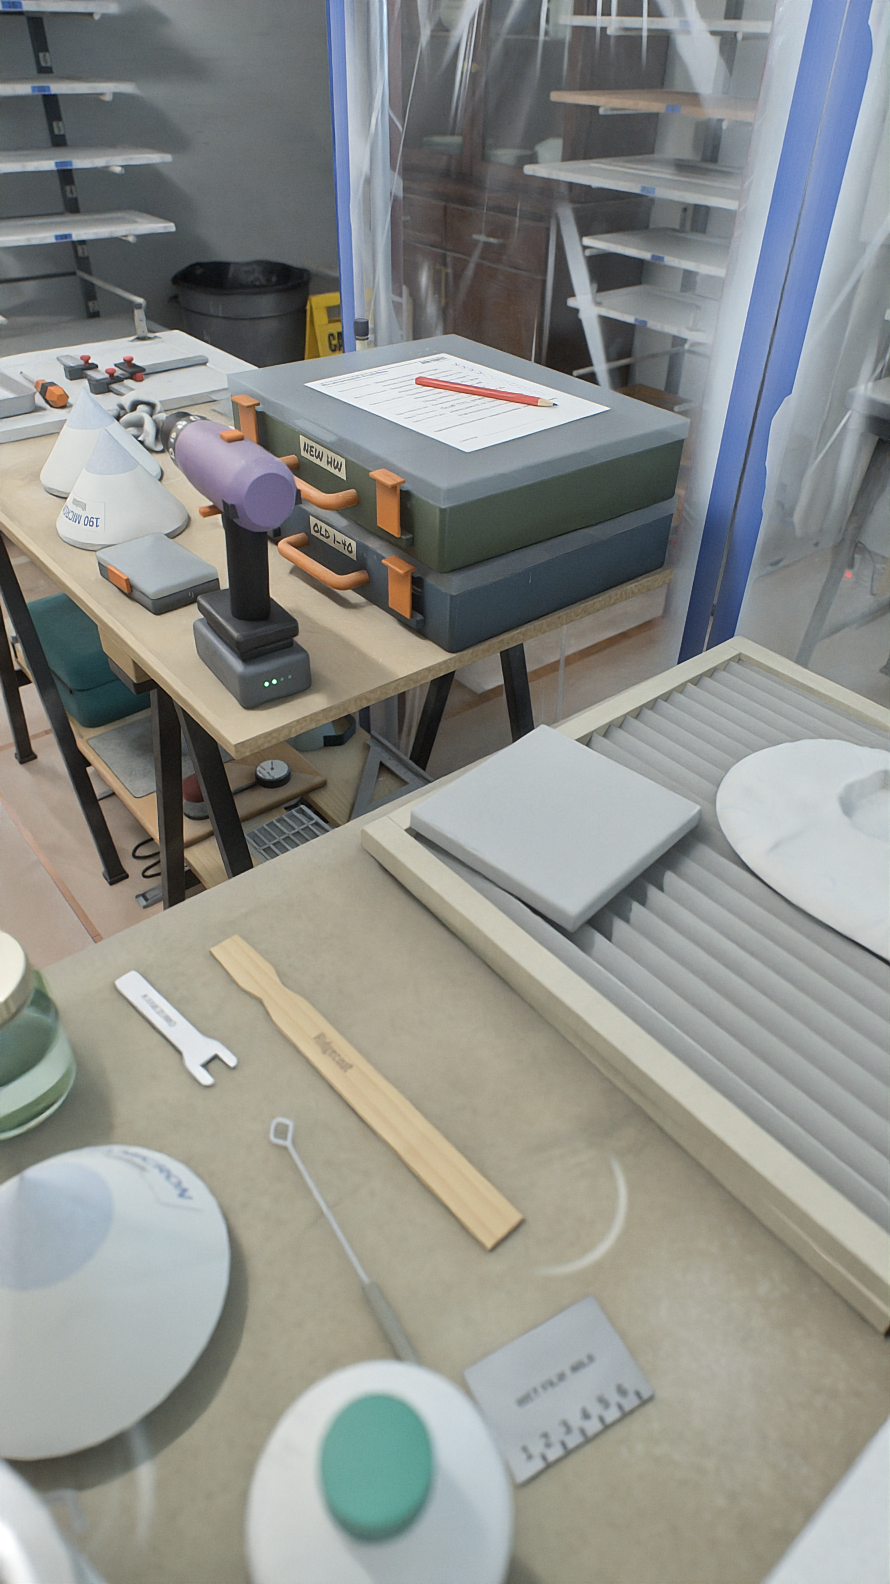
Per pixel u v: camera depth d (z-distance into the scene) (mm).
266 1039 656
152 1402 463
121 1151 543
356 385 1095
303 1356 503
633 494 1039
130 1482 458
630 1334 514
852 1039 626
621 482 1017
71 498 1161
